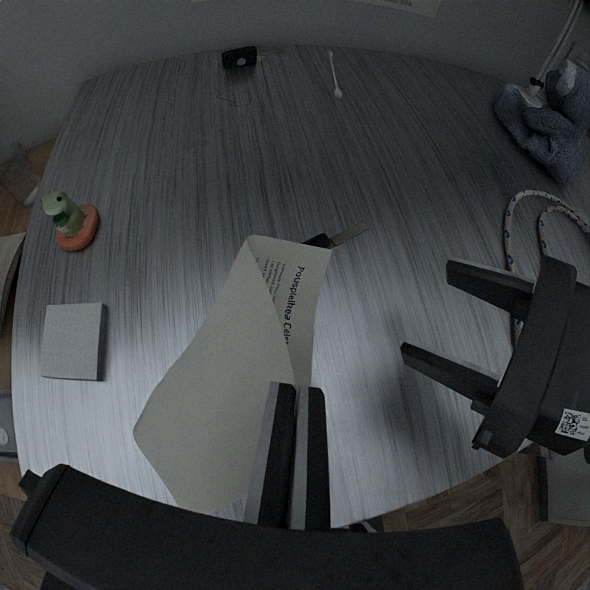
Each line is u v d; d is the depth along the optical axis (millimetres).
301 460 73
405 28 393
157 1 284
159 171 288
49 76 318
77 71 340
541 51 384
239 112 329
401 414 226
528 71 450
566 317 120
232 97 340
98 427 199
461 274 183
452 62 461
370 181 305
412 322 254
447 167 329
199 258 258
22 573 539
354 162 313
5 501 703
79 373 202
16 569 534
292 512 58
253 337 161
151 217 268
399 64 418
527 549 818
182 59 375
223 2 318
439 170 324
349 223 283
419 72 416
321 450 78
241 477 135
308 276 241
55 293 233
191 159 296
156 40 349
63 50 289
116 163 290
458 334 254
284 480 67
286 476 69
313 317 247
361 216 287
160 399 192
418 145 336
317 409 95
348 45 428
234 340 172
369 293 260
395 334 249
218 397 168
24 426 186
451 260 189
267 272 230
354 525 411
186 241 262
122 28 305
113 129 310
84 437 194
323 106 345
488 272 169
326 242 240
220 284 251
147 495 186
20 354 208
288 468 72
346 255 271
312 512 58
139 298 240
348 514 195
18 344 211
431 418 226
